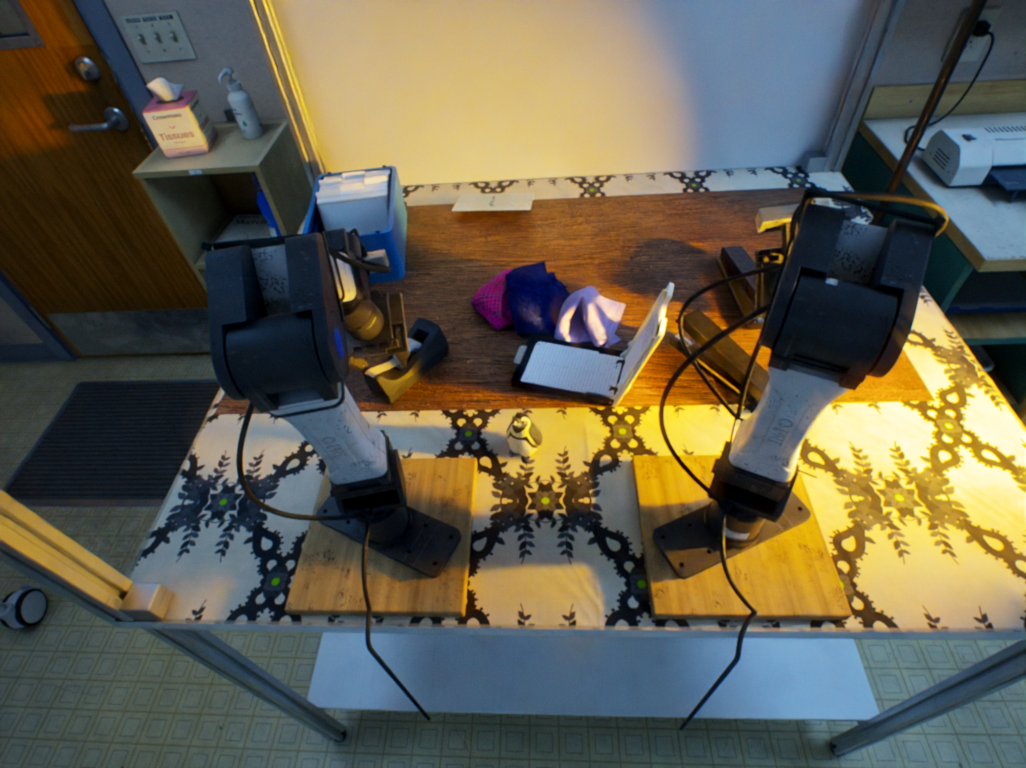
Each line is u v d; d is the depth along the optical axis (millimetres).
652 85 1213
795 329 415
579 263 1141
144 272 2088
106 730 1464
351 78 1225
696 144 1307
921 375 884
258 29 1123
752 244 1140
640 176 1354
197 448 897
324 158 1367
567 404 898
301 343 427
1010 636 639
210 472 863
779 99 1224
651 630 663
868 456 794
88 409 2248
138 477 2001
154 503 1924
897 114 1530
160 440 2110
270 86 1569
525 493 797
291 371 432
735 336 970
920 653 1439
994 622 636
